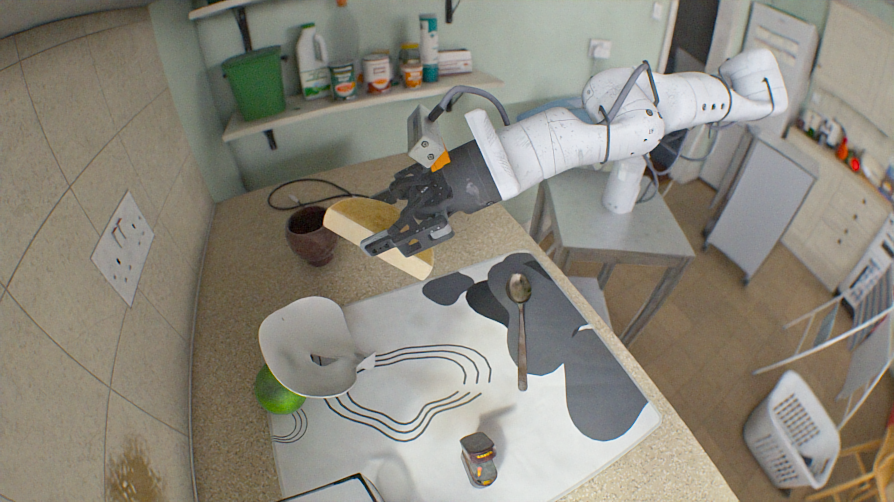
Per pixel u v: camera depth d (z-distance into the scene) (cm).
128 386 22.7
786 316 134.1
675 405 110.5
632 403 34.7
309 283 50.8
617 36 125.3
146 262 34.2
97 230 24.2
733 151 206.8
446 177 33.3
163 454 23.2
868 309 60.3
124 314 26.3
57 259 16.8
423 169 41.4
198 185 59.8
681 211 214.1
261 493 26.7
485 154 28.5
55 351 13.8
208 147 71.7
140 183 35.8
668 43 136.3
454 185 33.1
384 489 28.6
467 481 29.4
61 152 18.3
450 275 51.9
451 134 128.2
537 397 36.6
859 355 66.5
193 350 39.9
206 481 26.3
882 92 68.6
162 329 33.8
